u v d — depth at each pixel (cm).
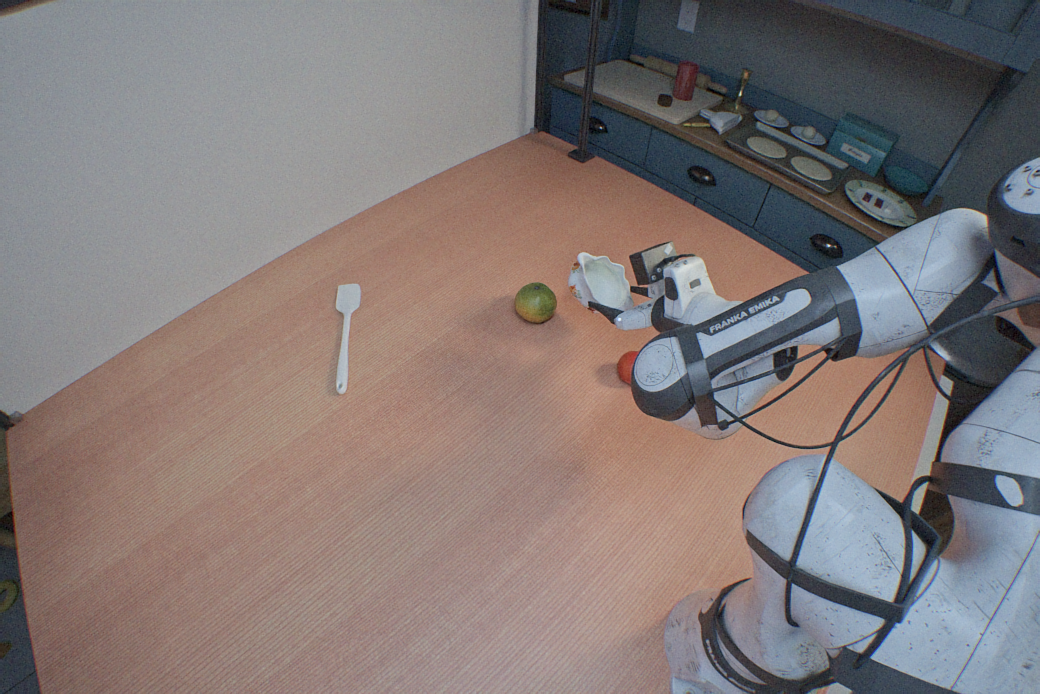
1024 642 18.6
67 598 52.2
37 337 68.7
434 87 106.7
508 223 109.6
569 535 62.8
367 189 110.9
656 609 55.4
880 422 73.0
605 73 150.4
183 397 76.8
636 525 63.5
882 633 22.4
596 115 147.8
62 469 65.6
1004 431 22.7
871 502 26.9
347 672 50.0
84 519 60.3
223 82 71.8
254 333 87.3
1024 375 23.8
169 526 60.9
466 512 65.2
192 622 52.2
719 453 70.7
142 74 61.2
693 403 47.1
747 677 38.1
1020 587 19.2
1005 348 96.6
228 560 58.4
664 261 64.0
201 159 76.8
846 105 119.4
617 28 153.1
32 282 64.0
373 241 105.6
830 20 109.6
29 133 53.5
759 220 123.0
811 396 77.3
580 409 76.8
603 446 72.2
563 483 68.2
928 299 35.3
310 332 87.5
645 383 49.0
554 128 165.8
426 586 57.9
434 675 50.3
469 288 95.3
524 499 66.5
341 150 99.0
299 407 76.3
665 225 110.2
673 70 150.7
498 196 117.2
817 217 108.5
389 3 85.1
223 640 51.2
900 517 27.2
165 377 79.6
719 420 50.8
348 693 48.3
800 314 40.3
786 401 76.8
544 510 65.4
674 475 68.5
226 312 91.1
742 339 43.7
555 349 85.0
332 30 80.5
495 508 65.6
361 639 52.8
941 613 21.5
